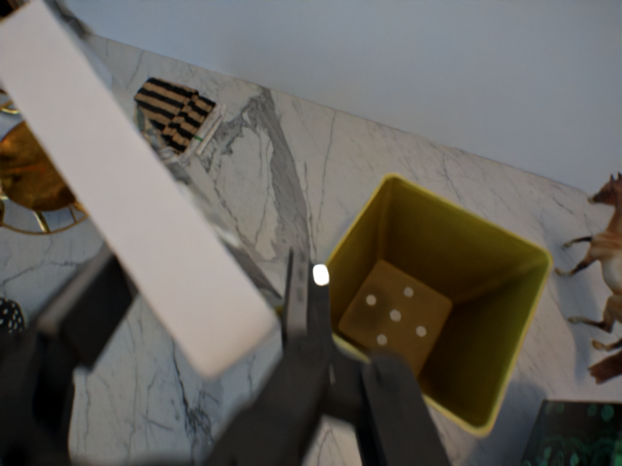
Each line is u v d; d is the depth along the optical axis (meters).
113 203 0.107
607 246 0.386
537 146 0.505
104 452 0.391
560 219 0.516
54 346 0.084
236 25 0.550
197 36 0.609
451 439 0.392
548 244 0.498
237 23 0.546
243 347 0.102
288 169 0.565
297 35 0.518
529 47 0.393
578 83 0.403
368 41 0.476
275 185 0.552
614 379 0.416
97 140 0.110
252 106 0.630
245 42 0.574
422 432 0.063
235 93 0.646
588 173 0.506
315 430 0.081
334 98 0.599
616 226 0.378
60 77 0.113
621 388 0.411
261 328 0.102
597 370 0.385
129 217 0.106
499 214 0.522
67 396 0.087
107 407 0.412
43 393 0.083
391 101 0.551
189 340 0.101
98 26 0.704
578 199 0.531
